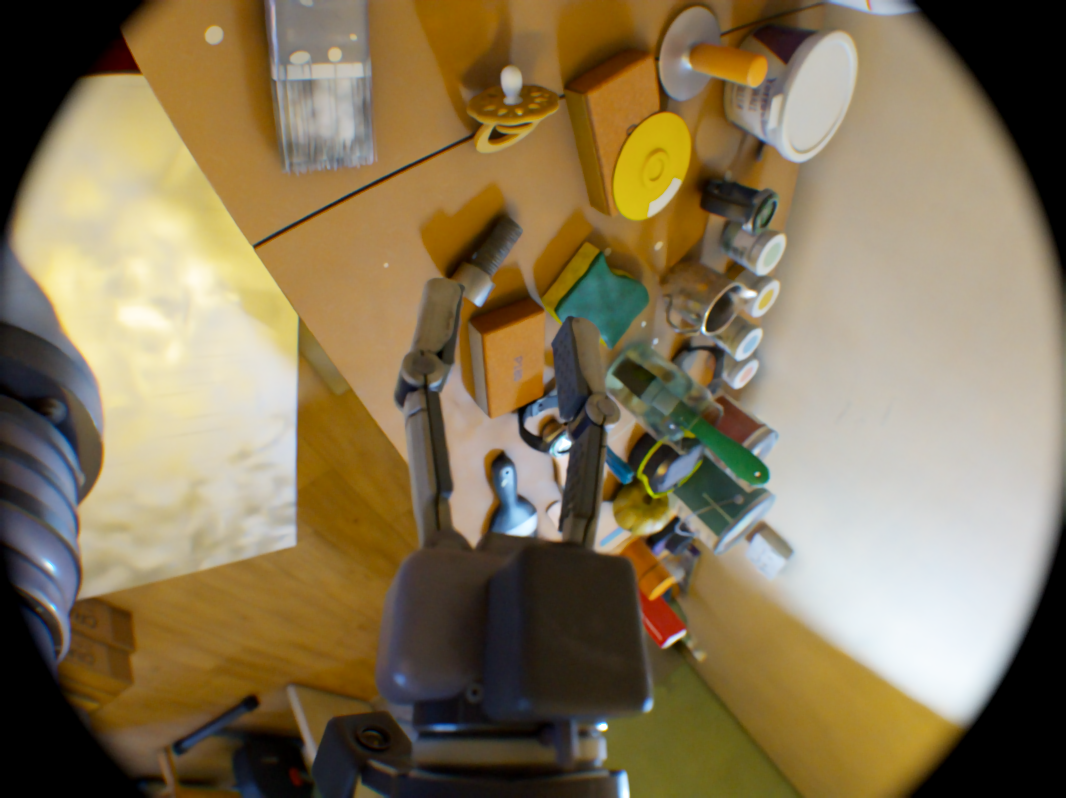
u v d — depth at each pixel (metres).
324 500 1.527
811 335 0.696
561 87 0.317
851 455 0.751
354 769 0.125
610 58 0.322
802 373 0.755
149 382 0.416
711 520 0.838
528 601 0.073
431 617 0.086
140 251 0.351
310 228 0.283
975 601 0.645
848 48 0.348
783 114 0.356
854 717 1.204
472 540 0.637
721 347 0.654
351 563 1.819
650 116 0.341
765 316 0.759
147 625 1.393
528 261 0.397
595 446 0.137
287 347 0.481
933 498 0.640
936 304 0.501
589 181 0.374
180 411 0.451
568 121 0.337
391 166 0.288
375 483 1.618
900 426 0.635
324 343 0.336
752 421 0.741
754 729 2.204
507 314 0.401
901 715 0.982
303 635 1.938
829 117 0.393
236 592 1.546
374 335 0.356
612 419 0.145
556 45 0.296
